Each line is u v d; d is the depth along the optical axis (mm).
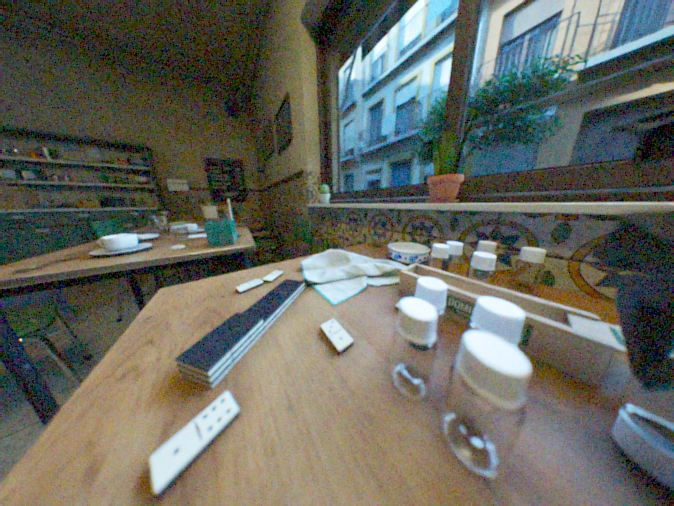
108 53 1973
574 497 95
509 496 95
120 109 2114
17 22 1640
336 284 343
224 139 2794
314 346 197
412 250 522
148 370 170
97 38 1866
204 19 1687
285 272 409
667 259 62
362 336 210
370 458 110
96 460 110
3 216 1570
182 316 252
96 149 2047
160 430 125
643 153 108
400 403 140
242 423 128
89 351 984
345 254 422
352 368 170
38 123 1811
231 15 1654
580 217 311
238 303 283
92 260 516
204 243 725
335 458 110
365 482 101
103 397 147
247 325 200
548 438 118
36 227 1692
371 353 187
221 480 102
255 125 2735
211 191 2791
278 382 157
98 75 1976
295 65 1205
